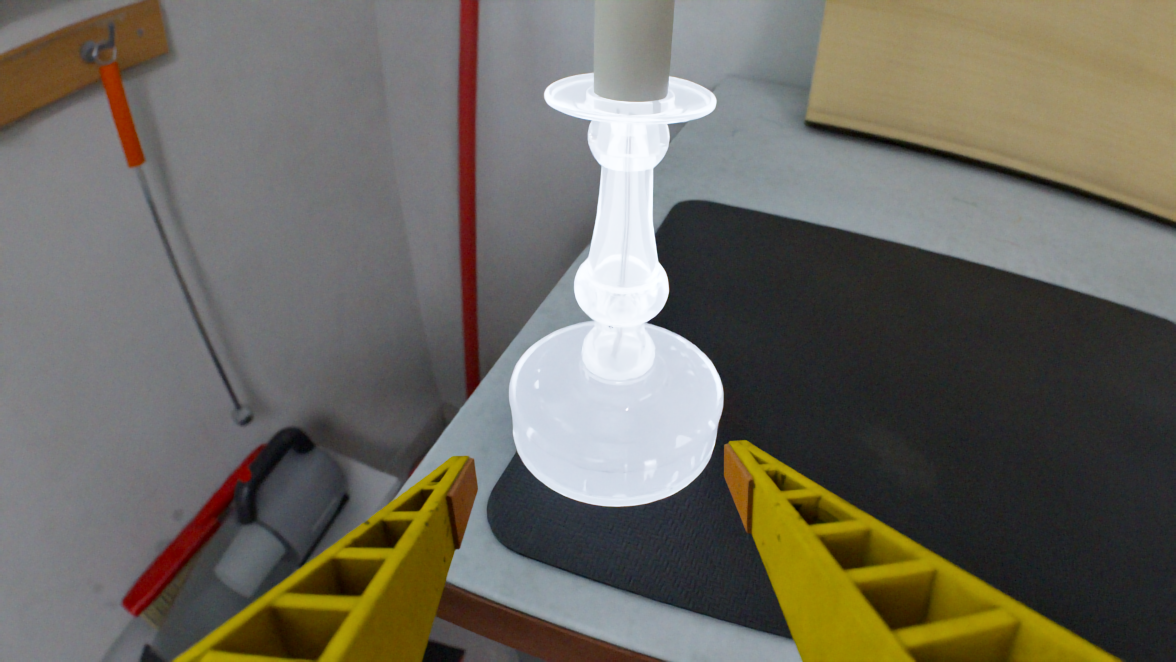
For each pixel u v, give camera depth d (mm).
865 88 492
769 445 219
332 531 714
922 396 241
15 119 346
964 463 212
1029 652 53
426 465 209
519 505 195
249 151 641
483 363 1140
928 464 212
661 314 280
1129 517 187
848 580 69
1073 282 330
